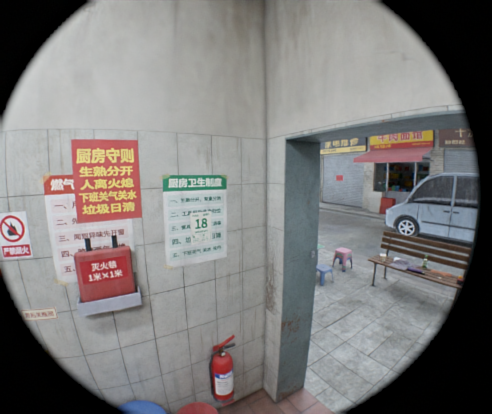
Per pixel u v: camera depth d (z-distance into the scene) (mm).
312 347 2094
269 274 1493
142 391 1151
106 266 969
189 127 1162
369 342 2067
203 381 1359
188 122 1156
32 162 830
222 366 1231
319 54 987
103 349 1033
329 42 927
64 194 908
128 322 1092
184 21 1081
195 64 1140
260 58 1336
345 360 1873
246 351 1515
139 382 1139
